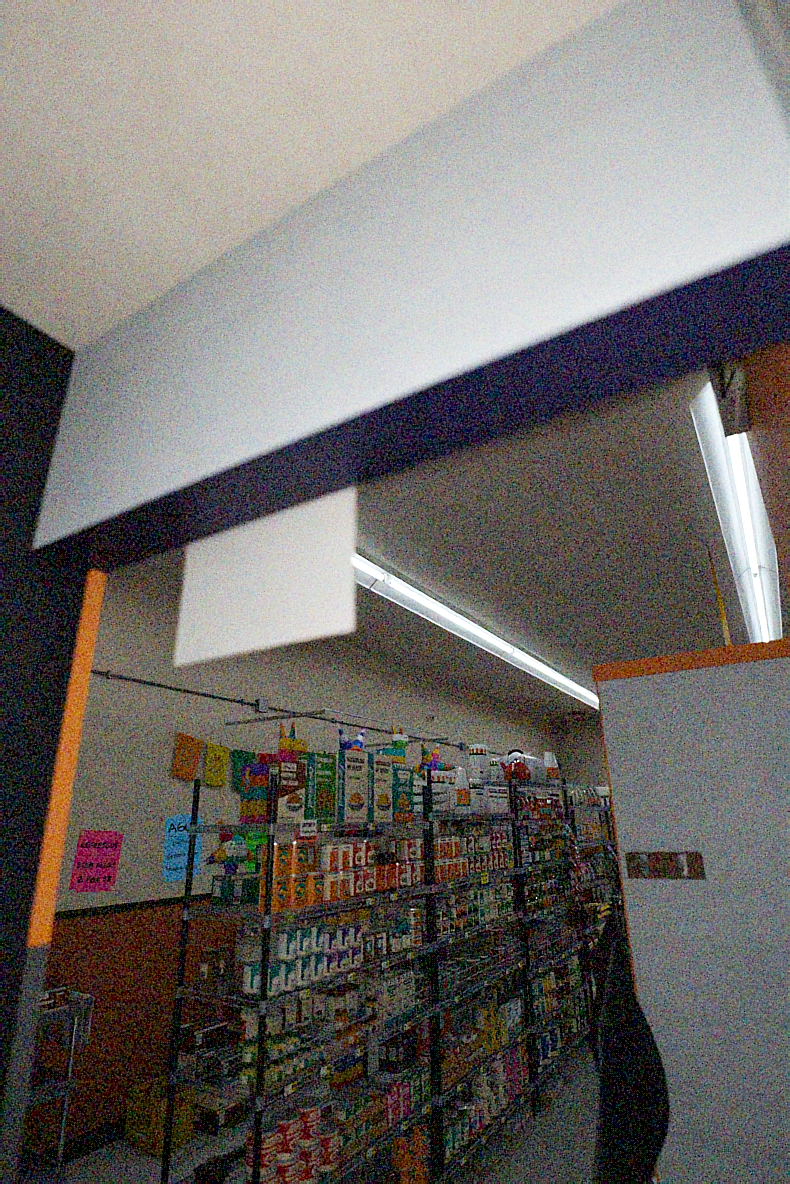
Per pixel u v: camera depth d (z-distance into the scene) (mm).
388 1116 2502
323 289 844
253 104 806
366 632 5976
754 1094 1567
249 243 990
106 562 1133
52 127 825
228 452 847
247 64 761
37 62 751
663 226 584
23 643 1027
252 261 967
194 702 4504
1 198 918
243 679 4976
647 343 632
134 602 4233
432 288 728
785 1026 1577
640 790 1934
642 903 1837
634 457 3153
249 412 849
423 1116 2906
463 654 6830
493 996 4140
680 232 572
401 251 779
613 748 2014
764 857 1712
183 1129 3347
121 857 3772
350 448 803
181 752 4283
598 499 3564
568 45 731
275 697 5256
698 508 3687
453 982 3209
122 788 3874
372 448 804
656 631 6125
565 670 7660
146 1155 3217
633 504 3628
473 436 782
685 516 3783
